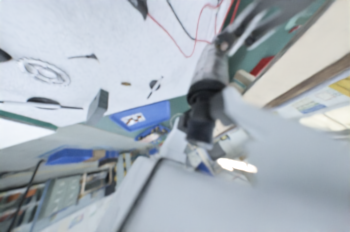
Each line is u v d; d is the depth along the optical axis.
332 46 0.080
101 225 0.057
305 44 0.093
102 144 1.853
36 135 0.350
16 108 0.204
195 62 0.322
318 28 0.082
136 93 0.325
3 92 0.173
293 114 3.404
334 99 2.429
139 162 0.076
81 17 0.142
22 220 1.759
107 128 0.468
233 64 0.472
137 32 0.187
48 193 2.066
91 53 0.183
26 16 0.121
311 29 0.086
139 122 0.556
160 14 0.179
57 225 2.158
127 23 0.170
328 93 2.476
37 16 0.125
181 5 0.181
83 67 0.197
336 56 0.080
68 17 0.137
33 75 0.169
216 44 0.087
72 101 0.248
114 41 0.183
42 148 1.201
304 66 0.100
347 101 2.262
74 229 2.388
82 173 2.925
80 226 2.520
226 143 6.160
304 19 0.351
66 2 0.126
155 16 0.179
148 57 0.239
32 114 0.229
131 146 2.761
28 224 1.643
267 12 0.302
